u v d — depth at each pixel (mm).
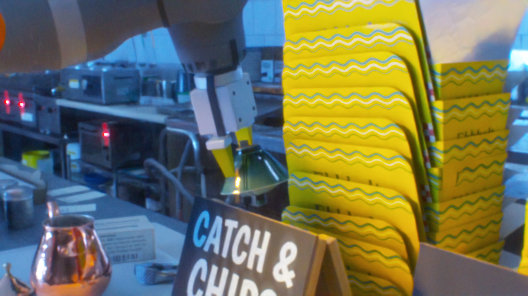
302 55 765
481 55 753
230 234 710
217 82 989
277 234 655
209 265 727
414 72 662
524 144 2639
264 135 3055
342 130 730
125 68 4469
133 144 4607
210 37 952
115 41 894
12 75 6045
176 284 767
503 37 733
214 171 3377
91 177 5015
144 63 4841
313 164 777
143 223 1492
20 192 1720
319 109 755
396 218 697
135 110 4140
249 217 692
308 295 621
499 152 736
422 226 686
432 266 599
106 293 1285
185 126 3498
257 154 1037
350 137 725
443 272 590
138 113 4019
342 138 735
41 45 846
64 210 1906
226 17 921
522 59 2863
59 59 877
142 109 4188
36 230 1722
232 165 1018
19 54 832
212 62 971
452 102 663
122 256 1445
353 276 744
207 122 1006
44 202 1990
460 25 785
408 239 695
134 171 4423
